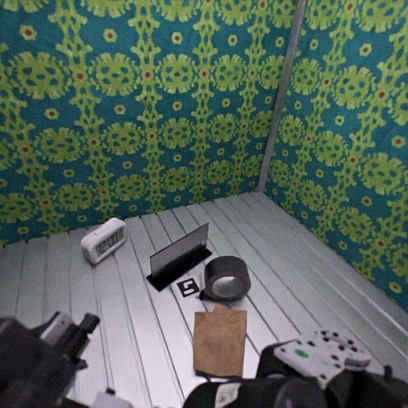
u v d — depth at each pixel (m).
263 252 0.775
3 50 0.520
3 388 0.105
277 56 0.773
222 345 0.526
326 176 0.761
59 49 0.555
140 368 0.510
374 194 0.640
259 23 0.698
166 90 0.695
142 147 0.758
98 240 0.675
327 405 0.185
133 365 0.503
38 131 0.625
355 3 0.589
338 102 0.677
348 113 0.658
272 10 0.693
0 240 0.739
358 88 0.622
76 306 0.602
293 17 0.727
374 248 0.669
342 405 0.181
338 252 0.778
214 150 0.871
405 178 0.569
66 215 0.780
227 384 0.199
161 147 0.784
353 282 0.696
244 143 0.907
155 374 0.492
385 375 0.217
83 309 0.596
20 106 0.583
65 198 0.749
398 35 0.526
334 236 0.779
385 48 0.552
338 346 0.248
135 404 0.452
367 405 0.211
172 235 0.819
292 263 0.743
